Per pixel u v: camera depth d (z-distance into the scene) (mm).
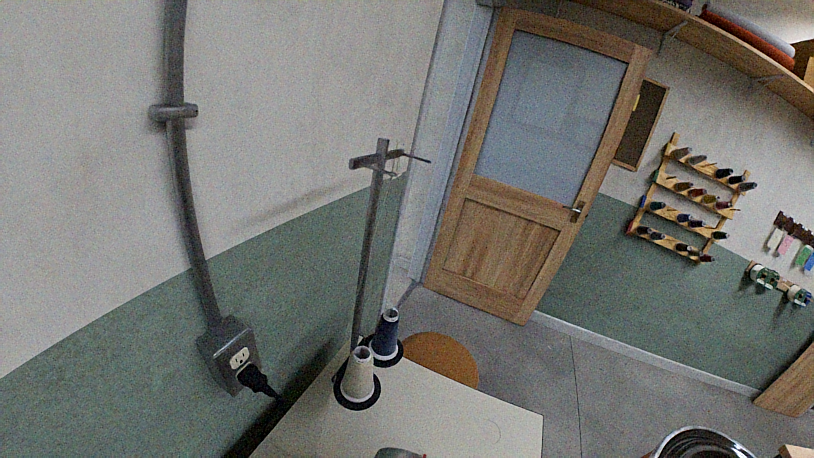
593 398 1427
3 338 83
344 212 585
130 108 157
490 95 1433
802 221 937
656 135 1265
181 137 198
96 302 168
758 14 699
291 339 550
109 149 152
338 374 478
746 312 1299
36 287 112
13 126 76
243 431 458
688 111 1131
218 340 312
